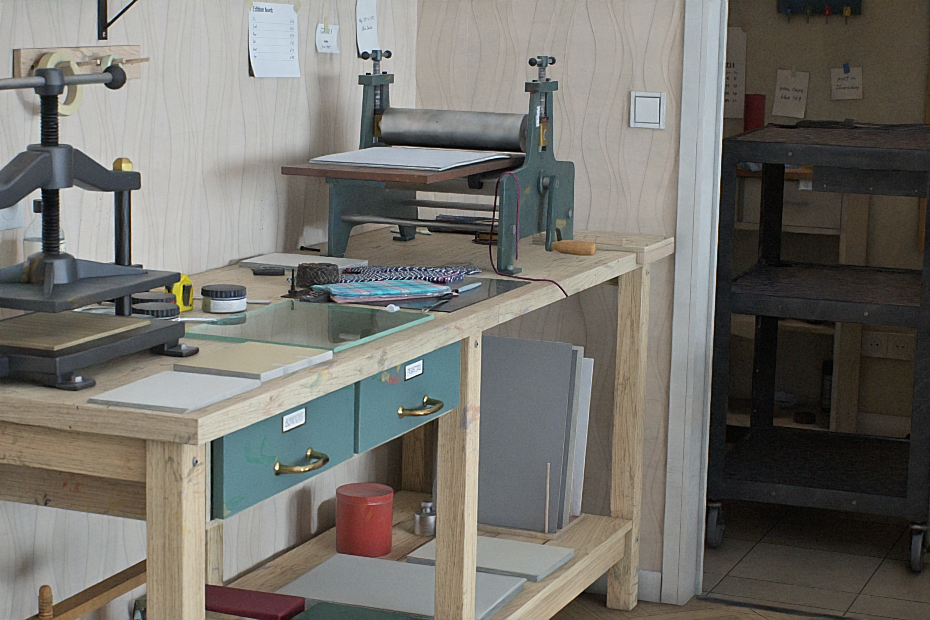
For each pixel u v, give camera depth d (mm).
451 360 3347
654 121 4406
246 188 3902
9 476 2752
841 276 5235
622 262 4100
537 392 4304
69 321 2887
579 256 4103
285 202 4063
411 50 4589
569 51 4469
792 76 6311
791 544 5075
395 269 3736
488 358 4350
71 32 3290
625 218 4475
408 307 3381
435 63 4600
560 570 4052
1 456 2669
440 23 4581
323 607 3550
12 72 3145
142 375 2759
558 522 4322
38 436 2641
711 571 4822
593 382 4563
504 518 4328
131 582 2992
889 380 6333
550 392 4293
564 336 4574
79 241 3365
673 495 4514
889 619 4480
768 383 5536
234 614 3532
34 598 3329
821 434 5476
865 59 6214
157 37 3544
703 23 4327
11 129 3156
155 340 2869
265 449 2736
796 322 6114
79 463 2621
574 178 4163
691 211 4400
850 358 6189
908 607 4572
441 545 3510
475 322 3354
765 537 5135
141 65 3502
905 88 6179
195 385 2667
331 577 3902
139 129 3514
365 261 3871
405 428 3187
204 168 3741
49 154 2759
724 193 4818
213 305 3286
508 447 4327
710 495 4948
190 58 3658
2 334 2769
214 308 3286
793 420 6163
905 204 6232
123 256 2986
